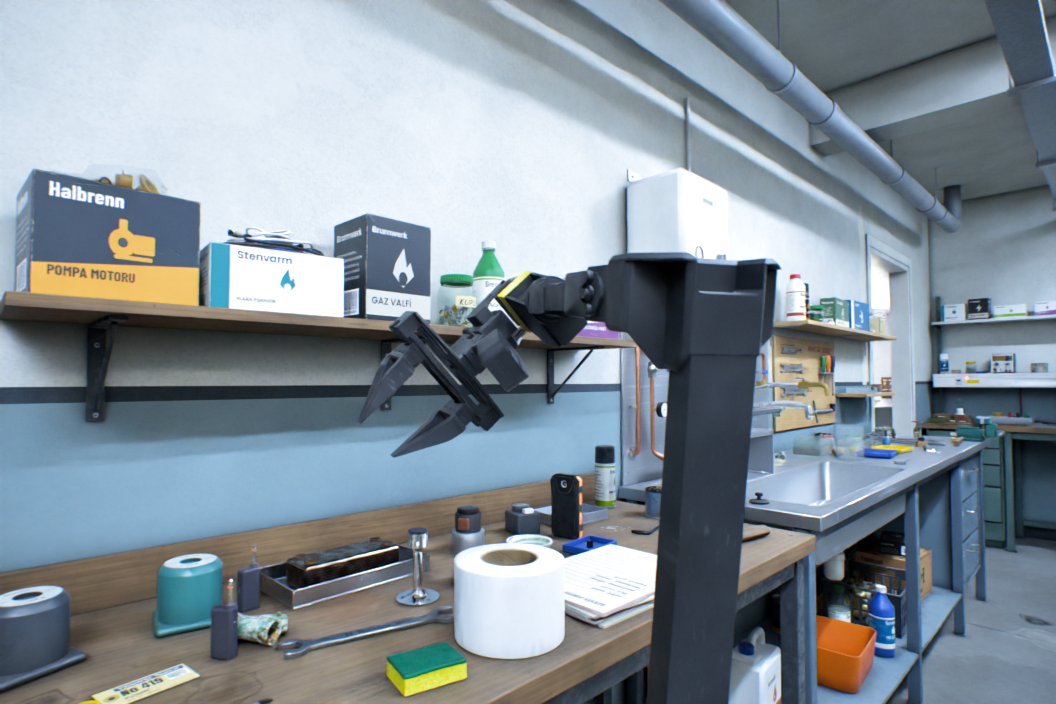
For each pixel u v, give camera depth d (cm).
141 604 91.4
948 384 473.4
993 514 421.7
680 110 217.4
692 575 31.1
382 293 108.7
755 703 163.8
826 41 258.6
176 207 84.2
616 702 181.1
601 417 179.3
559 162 169.1
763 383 252.3
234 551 102.9
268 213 110.7
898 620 229.9
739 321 30.2
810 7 235.0
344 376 120.8
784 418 273.0
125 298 79.2
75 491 89.0
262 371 109.2
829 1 231.2
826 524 143.1
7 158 84.5
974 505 316.6
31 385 85.7
